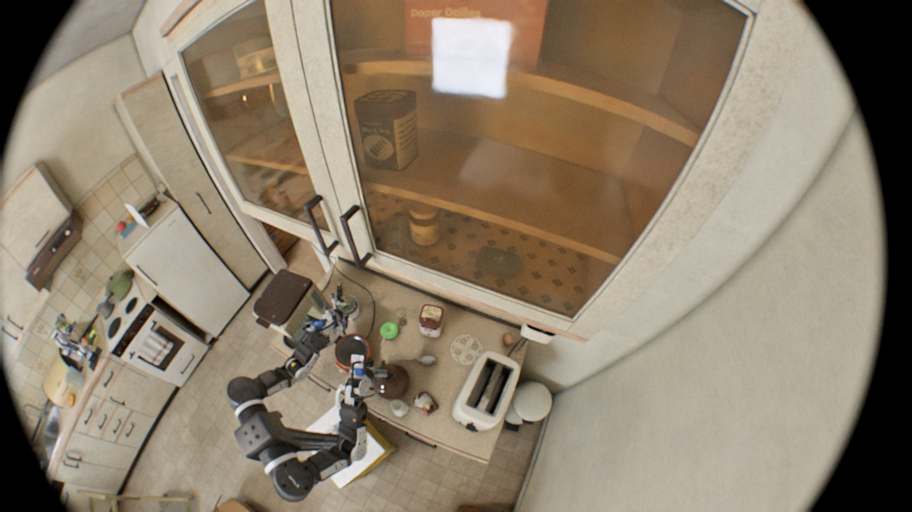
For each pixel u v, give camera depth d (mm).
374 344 1038
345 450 616
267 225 2164
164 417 1223
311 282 886
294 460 479
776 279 277
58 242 446
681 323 629
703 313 532
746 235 360
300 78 268
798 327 188
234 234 1758
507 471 1299
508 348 1032
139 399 995
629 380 815
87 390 562
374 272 1263
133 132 808
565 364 1193
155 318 1159
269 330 1918
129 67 657
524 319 465
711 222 406
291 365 757
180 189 1187
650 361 730
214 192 1462
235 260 1836
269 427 496
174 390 1377
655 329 735
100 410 636
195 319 1520
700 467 296
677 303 612
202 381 1526
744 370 308
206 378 1551
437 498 1192
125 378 898
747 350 320
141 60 712
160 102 814
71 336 649
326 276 1266
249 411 520
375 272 1262
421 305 1169
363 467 981
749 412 243
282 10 191
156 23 474
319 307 968
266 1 182
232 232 1733
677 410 485
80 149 560
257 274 2122
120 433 756
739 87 90
